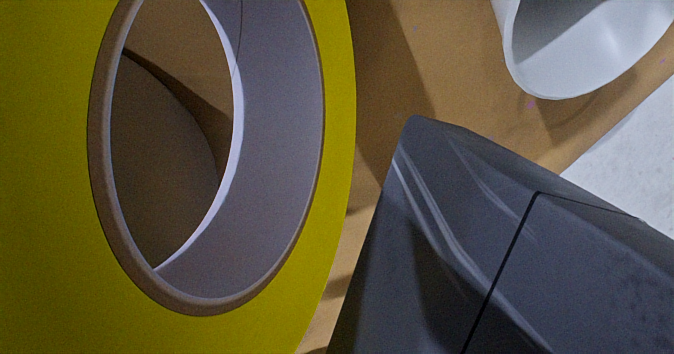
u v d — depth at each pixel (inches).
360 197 11.76
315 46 6.21
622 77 12.42
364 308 3.30
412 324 2.75
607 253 2.04
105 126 3.42
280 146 6.46
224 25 6.24
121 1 3.52
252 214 6.07
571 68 7.05
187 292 4.78
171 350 4.03
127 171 6.31
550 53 7.15
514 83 11.00
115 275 3.54
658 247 2.17
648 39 6.72
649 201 12.88
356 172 11.07
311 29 6.11
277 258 5.46
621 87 12.71
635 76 12.60
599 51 7.11
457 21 9.15
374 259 3.29
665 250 2.17
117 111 6.58
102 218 3.43
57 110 3.18
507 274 2.32
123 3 3.53
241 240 5.78
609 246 2.03
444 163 2.75
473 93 10.71
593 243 2.07
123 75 6.93
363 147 10.58
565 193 2.47
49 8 3.15
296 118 6.46
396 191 3.19
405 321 2.82
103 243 3.45
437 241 2.68
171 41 7.40
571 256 2.13
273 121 6.53
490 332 2.38
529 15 7.52
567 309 2.14
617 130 14.08
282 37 6.18
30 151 3.08
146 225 6.28
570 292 2.14
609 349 2.01
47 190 3.16
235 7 6.00
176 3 7.05
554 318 2.18
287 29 6.10
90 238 3.37
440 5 8.75
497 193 2.36
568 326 2.14
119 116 6.57
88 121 3.32
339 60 6.91
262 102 6.56
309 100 6.41
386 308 3.04
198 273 5.29
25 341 3.18
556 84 6.81
